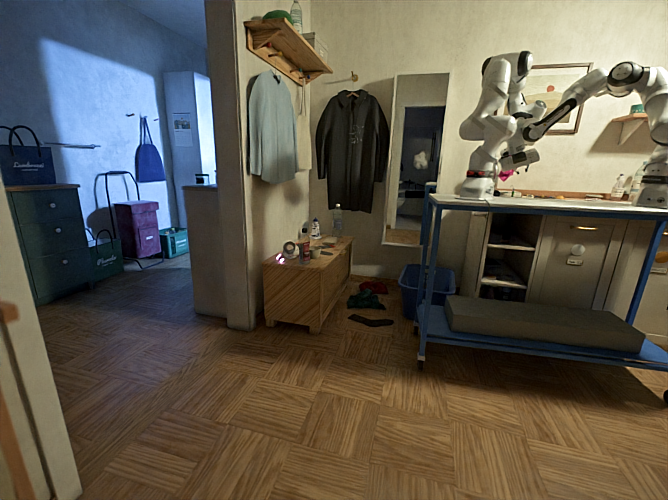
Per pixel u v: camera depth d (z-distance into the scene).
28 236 2.069
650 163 1.369
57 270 2.260
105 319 2.074
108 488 1.011
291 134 2.116
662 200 1.342
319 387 1.501
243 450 1.159
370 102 2.421
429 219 1.794
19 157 2.067
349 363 1.691
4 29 2.141
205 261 2.062
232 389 1.470
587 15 1.992
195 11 3.047
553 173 2.262
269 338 1.909
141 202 2.996
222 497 0.994
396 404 1.409
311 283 1.869
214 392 1.447
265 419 1.303
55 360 1.639
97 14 2.717
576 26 2.020
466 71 2.245
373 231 2.736
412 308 2.145
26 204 2.041
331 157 2.578
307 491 1.021
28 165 2.116
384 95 2.432
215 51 1.575
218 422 1.281
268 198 2.054
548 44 2.081
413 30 2.268
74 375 1.531
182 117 3.477
